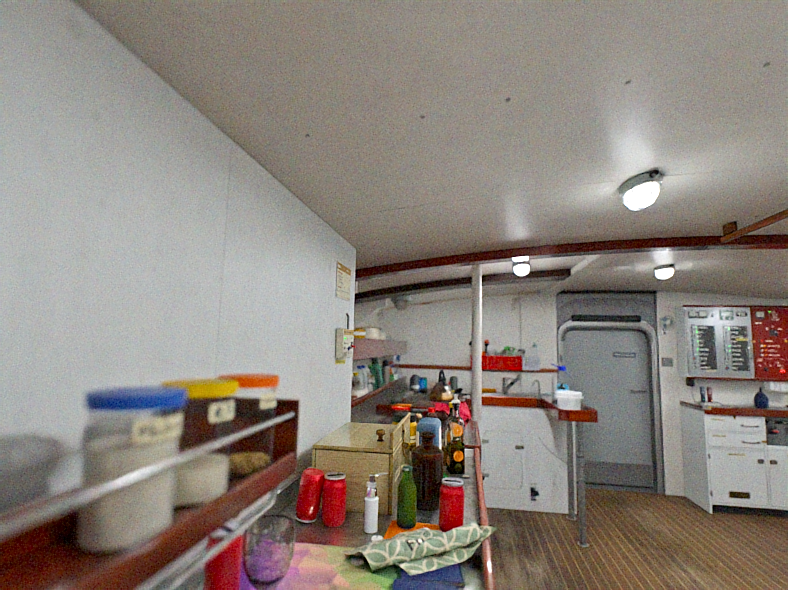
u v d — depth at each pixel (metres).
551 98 0.938
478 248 2.347
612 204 1.714
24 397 0.519
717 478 3.707
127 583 0.368
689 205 1.759
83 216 0.598
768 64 0.858
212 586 0.768
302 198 1.370
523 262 2.746
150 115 0.724
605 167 1.340
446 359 4.627
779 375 3.948
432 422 1.578
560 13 0.694
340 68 0.779
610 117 1.036
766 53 0.827
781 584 2.584
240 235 1.014
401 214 1.641
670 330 4.302
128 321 0.678
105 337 0.635
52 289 0.553
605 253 2.409
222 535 0.782
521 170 1.320
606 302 4.459
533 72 0.842
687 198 1.671
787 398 4.066
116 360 0.655
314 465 1.259
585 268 2.922
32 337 0.528
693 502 3.946
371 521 1.093
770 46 0.808
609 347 4.472
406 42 0.730
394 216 1.656
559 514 3.591
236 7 0.624
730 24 0.745
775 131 1.146
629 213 1.846
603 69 0.848
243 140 0.985
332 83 0.819
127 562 0.368
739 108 1.025
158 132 0.743
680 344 4.204
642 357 4.409
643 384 4.378
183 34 0.662
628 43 0.778
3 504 0.496
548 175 1.376
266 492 0.625
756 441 3.692
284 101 0.859
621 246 2.317
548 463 3.679
